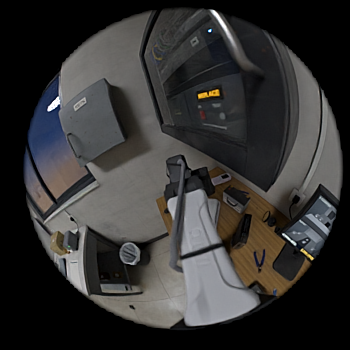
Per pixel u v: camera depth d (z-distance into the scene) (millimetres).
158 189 735
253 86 59
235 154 135
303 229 99
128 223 751
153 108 479
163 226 980
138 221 792
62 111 156
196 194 151
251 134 94
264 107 62
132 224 777
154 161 627
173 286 548
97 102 255
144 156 583
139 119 475
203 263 63
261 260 219
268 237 295
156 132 552
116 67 258
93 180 513
